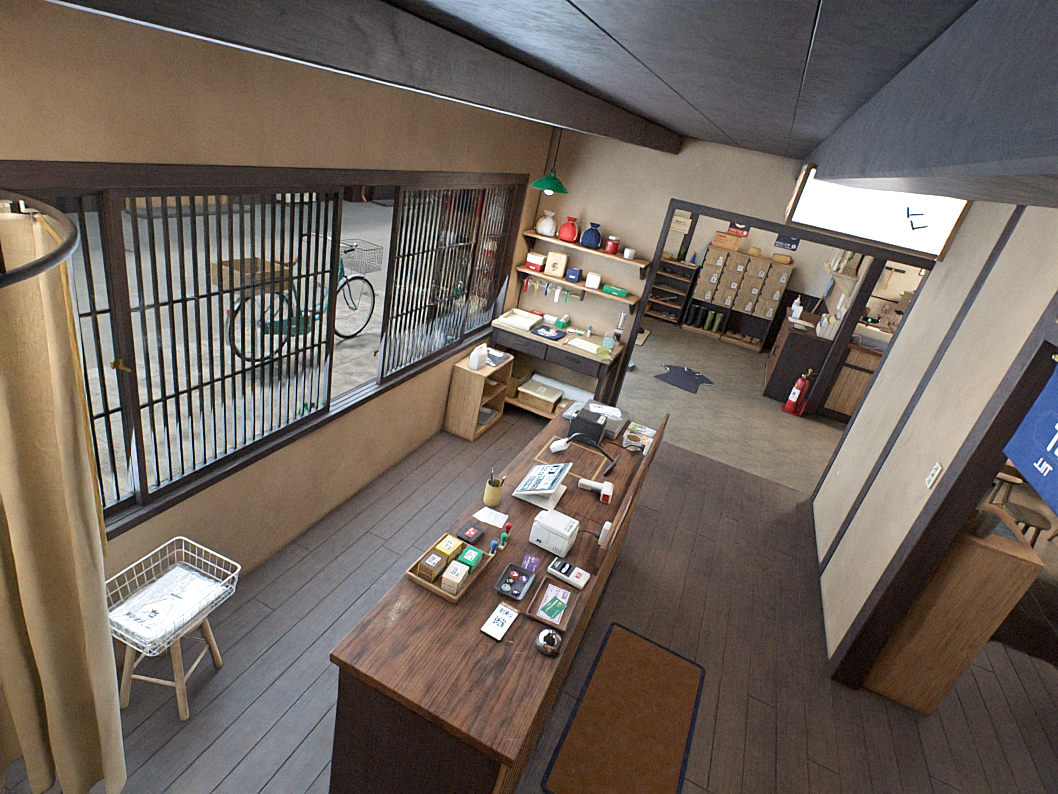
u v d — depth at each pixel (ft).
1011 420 7.593
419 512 11.730
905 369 11.881
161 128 5.732
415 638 5.525
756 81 3.436
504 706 5.065
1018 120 0.843
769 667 9.828
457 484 12.867
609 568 10.132
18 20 4.454
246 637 8.401
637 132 9.642
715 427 18.429
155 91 5.560
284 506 9.762
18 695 5.103
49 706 5.045
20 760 6.460
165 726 7.082
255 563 9.563
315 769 6.974
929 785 8.396
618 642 9.656
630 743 8.061
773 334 27.791
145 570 7.127
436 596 6.050
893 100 2.181
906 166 1.504
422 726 5.079
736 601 11.174
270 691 7.739
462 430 14.674
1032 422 7.145
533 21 3.015
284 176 7.334
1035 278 7.962
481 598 6.147
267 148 6.971
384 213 40.783
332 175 8.111
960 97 1.219
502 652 5.575
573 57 4.066
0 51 4.419
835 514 12.949
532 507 7.796
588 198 15.068
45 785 5.715
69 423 4.034
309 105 7.334
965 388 8.845
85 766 5.629
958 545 8.509
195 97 5.941
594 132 7.606
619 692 8.779
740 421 19.272
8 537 4.648
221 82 6.145
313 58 3.025
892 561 9.104
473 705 5.016
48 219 3.665
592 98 7.096
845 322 19.838
